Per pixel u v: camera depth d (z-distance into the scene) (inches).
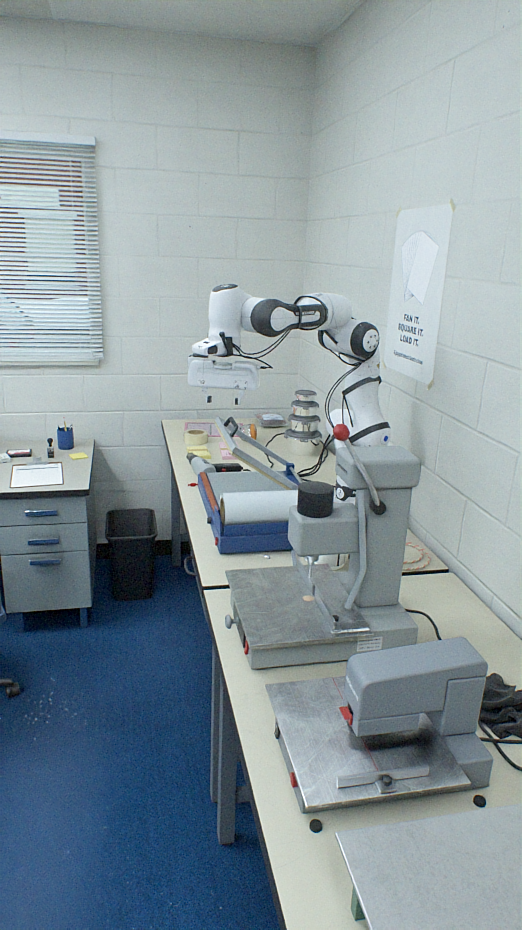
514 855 35.03
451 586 72.37
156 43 116.40
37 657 111.73
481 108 68.07
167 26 113.72
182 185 124.97
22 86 114.46
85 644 115.80
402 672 43.42
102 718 98.03
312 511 56.91
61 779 86.70
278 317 65.84
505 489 66.00
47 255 123.00
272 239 131.67
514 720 51.70
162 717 98.68
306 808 39.39
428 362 81.59
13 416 132.88
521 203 61.87
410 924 31.25
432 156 78.91
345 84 107.57
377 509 56.53
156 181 123.82
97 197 122.68
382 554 59.54
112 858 75.88
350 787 40.84
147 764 89.70
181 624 122.91
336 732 45.44
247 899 71.68
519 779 46.07
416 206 83.55
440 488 79.62
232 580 64.33
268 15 106.69
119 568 126.84
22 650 113.48
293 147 126.74
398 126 88.06
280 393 142.81
